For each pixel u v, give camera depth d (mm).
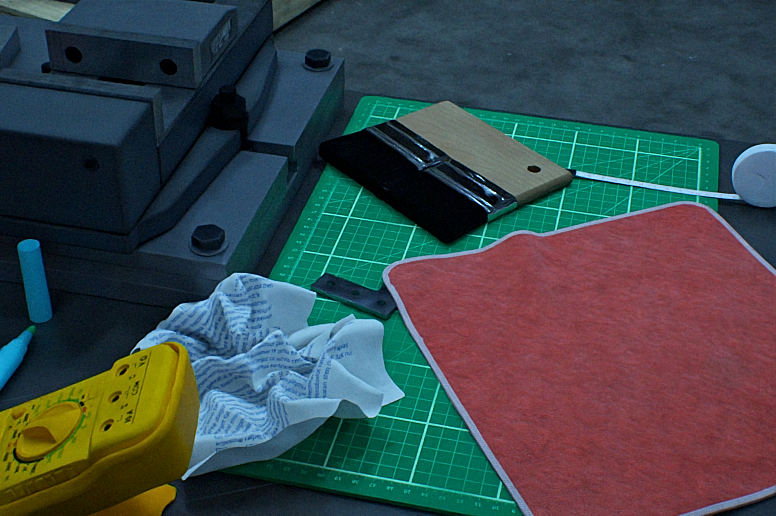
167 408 605
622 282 853
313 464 709
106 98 794
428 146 977
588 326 813
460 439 729
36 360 782
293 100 969
